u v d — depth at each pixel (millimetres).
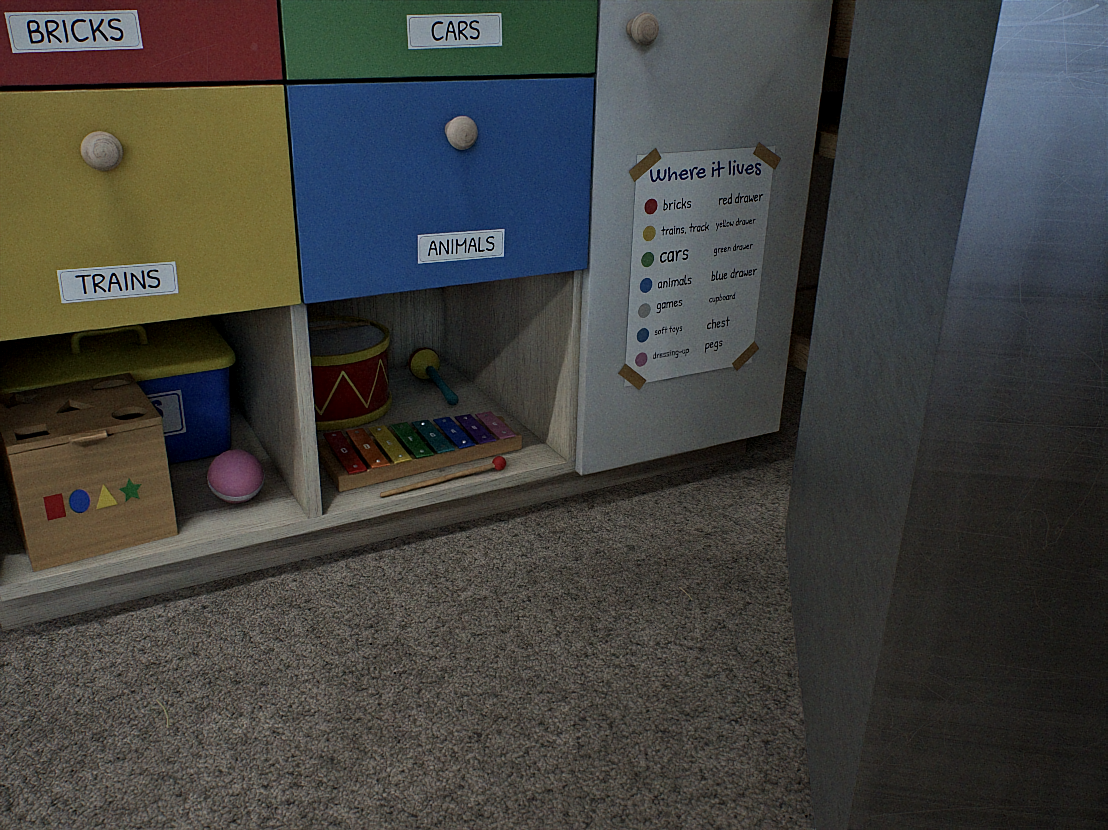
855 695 727
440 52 1041
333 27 981
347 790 904
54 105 892
